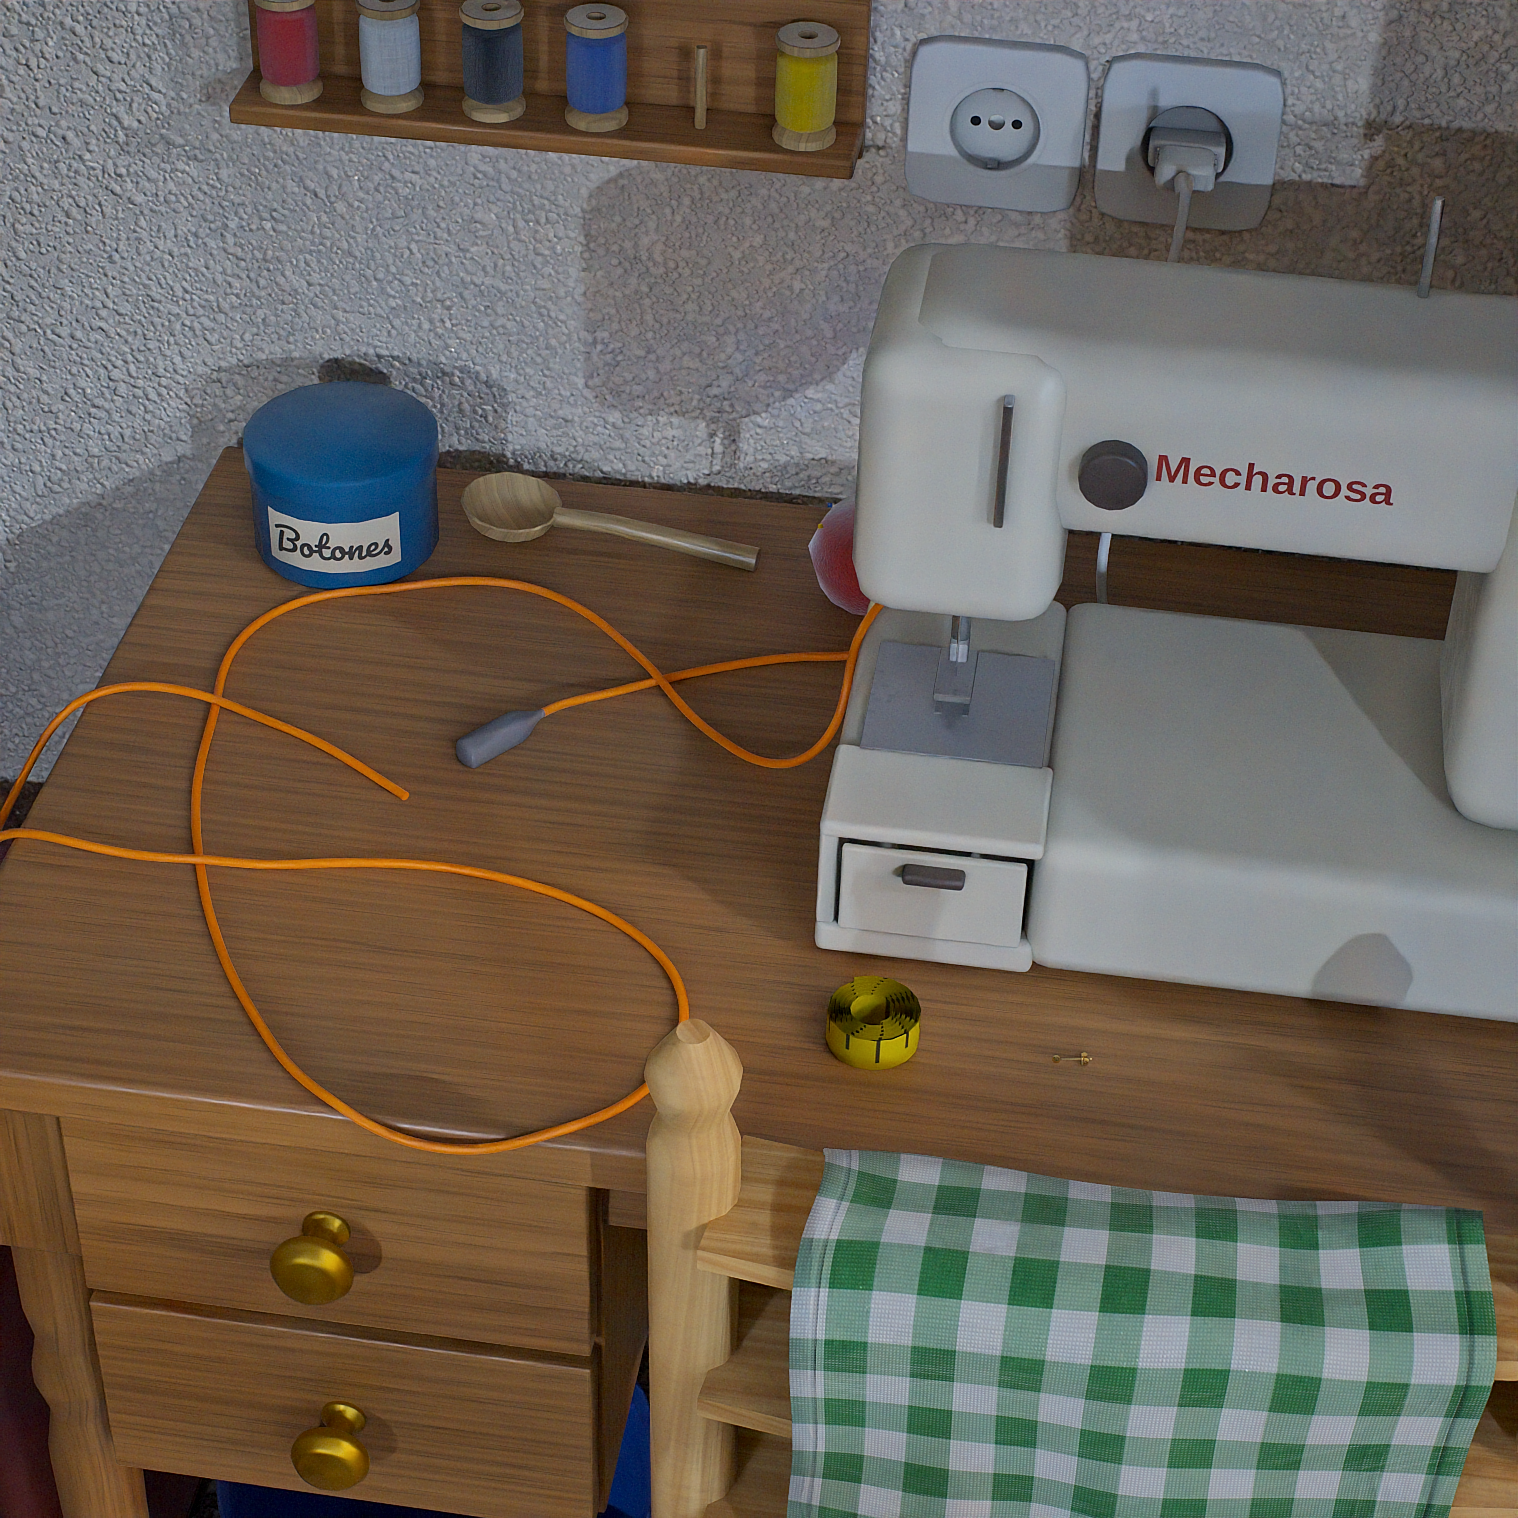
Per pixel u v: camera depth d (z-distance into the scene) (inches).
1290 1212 43.29
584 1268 48.76
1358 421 44.32
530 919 50.44
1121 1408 42.09
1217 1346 41.52
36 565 65.02
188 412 62.03
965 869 47.95
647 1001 48.95
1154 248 56.56
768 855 51.89
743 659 55.99
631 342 59.47
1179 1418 42.12
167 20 56.70
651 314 59.02
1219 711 50.49
